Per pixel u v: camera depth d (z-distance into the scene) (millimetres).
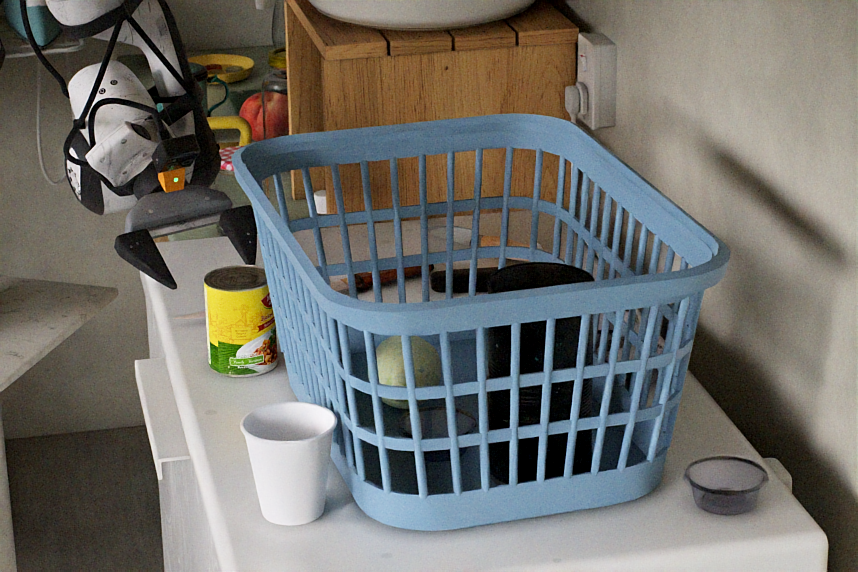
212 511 2014
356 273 2540
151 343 2674
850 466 2090
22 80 3913
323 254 2308
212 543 1990
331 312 1847
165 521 2728
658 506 2002
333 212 2823
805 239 2152
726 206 2378
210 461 2107
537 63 2810
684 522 1972
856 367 2052
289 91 3088
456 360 2319
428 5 2759
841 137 2036
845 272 2057
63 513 3867
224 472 2084
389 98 2783
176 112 2526
